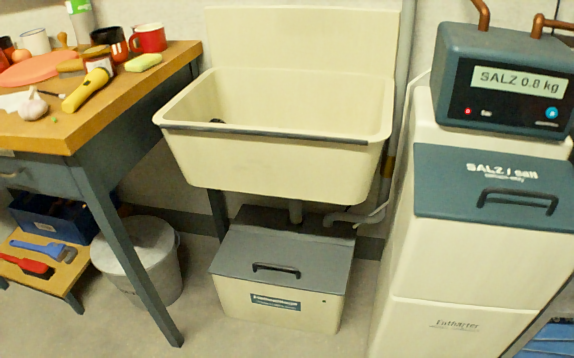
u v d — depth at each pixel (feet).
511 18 2.499
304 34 2.970
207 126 2.419
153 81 2.663
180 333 3.982
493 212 1.879
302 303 3.572
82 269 4.121
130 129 2.606
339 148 2.338
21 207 4.566
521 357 3.044
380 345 2.987
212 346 3.850
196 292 4.439
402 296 2.448
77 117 2.104
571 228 1.743
